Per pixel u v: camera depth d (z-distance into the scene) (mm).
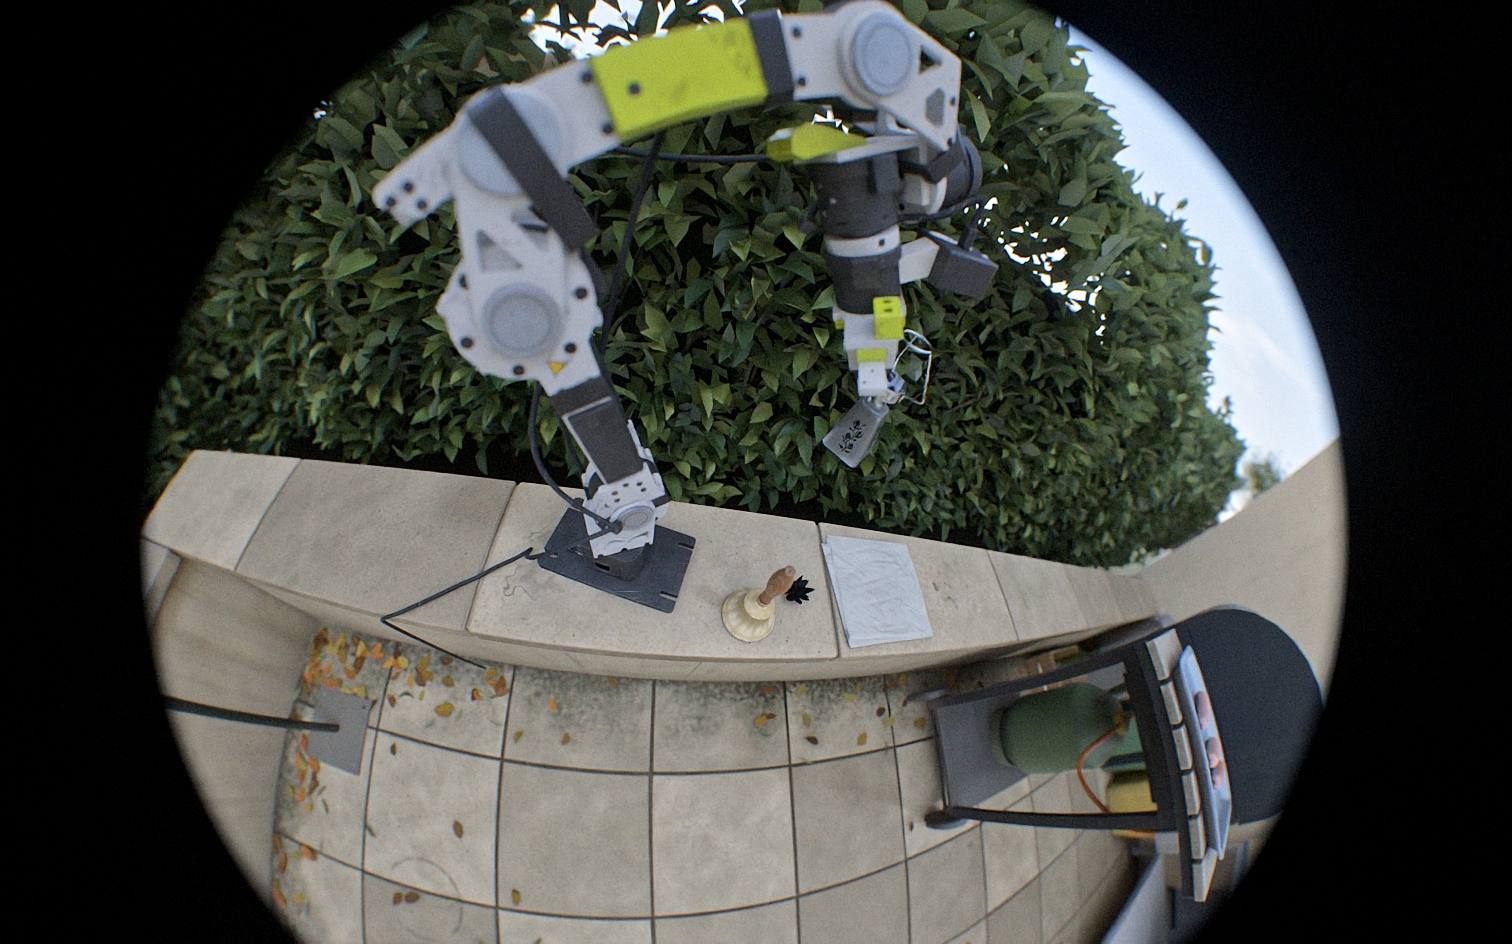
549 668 782
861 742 927
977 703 991
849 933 578
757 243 362
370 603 300
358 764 447
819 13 52
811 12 92
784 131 119
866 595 553
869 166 124
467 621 352
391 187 52
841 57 64
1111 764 611
